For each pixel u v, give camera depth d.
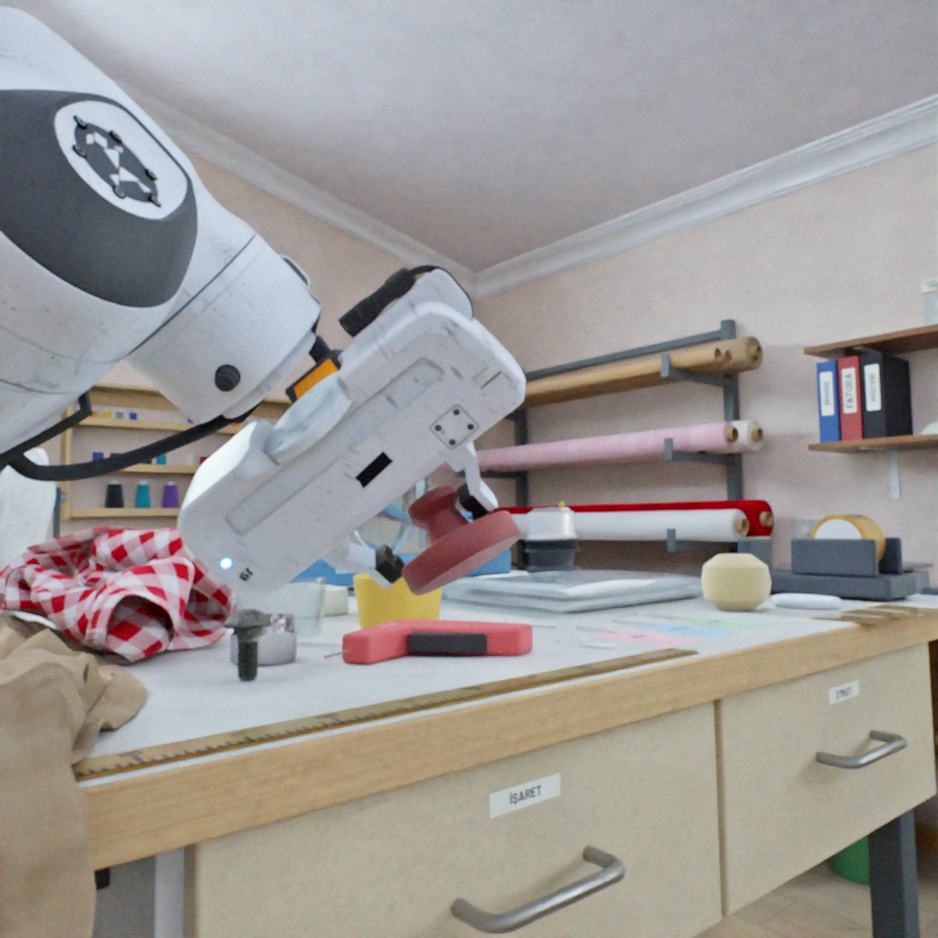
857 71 2.282
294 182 3.354
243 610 0.528
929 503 2.390
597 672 0.528
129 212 0.259
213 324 0.348
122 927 0.400
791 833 0.683
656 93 2.503
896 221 2.491
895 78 2.283
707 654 0.602
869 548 0.929
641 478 3.227
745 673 0.622
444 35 2.413
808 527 2.654
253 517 0.425
